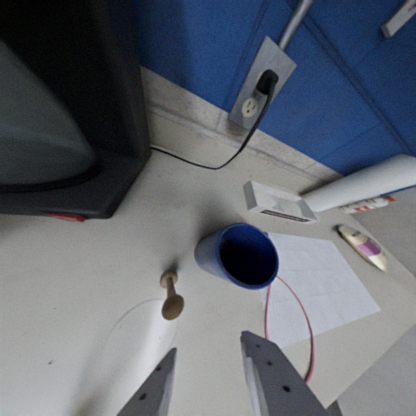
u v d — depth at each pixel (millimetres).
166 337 109
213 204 253
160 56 180
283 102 235
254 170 401
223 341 122
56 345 85
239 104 212
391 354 472
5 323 83
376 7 144
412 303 322
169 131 274
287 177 438
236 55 179
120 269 126
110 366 89
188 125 276
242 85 201
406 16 146
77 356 86
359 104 238
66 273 109
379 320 231
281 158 371
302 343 151
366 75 199
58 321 92
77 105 132
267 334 139
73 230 131
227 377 108
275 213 296
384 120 266
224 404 98
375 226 597
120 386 85
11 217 118
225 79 204
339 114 255
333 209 599
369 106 241
